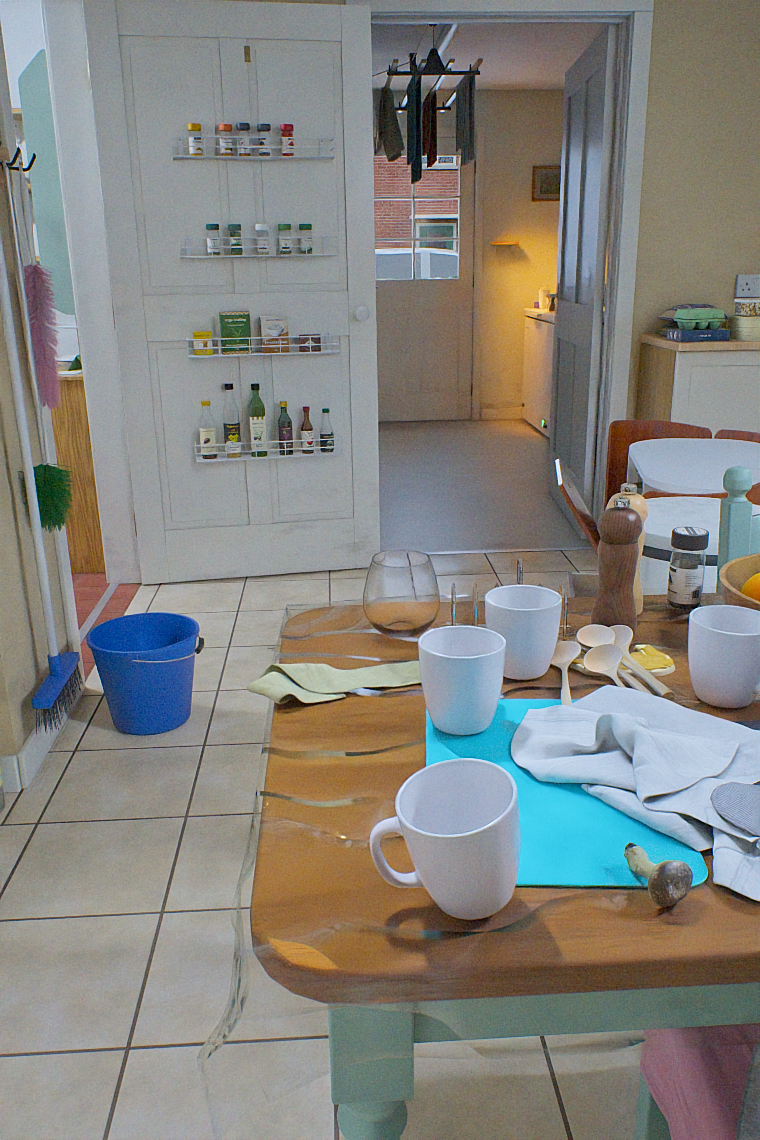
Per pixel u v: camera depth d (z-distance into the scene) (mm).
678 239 3670
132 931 1767
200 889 1883
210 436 3476
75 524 3773
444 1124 1361
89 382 3457
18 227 2323
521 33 5015
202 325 3416
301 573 3799
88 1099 1412
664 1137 1073
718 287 3737
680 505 1950
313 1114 1381
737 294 3724
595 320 3873
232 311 3377
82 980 1648
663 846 730
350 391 3601
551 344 6272
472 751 877
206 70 3171
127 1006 1588
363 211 3404
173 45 3133
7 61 4144
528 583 3638
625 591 1122
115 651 2386
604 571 1121
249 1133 1352
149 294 3358
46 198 3362
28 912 1824
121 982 1642
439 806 686
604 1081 1428
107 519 3623
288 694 989
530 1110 1382
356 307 3500
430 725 927
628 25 3442
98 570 3840
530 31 4974
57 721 2300
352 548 3795
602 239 3773
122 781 2283
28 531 2366
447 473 5553
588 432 4021
